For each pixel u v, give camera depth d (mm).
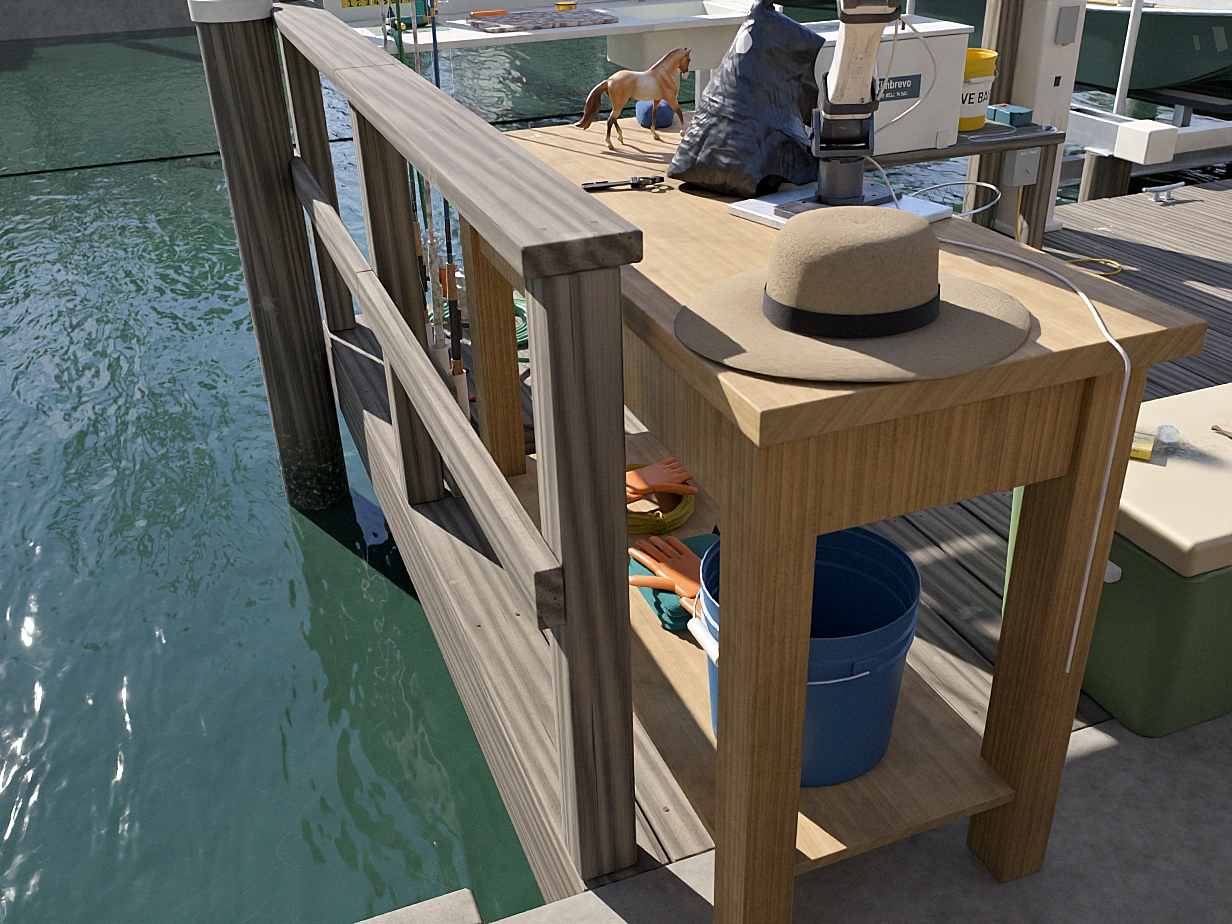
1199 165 5985
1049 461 1326
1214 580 1756
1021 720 1532
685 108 9313
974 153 3727
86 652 3142
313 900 2375
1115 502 1378
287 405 3605
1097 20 5840
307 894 2389
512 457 2388
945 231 1564
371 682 2992
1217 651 1854
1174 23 5465
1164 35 5552
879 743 1604
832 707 1513
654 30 3163
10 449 4244
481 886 2394
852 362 1155
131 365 4915
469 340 3024
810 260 1189
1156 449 1965
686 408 1344
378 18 3393
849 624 1748
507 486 1590
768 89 1664
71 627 3246
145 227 6751
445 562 2455
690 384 1240
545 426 1358
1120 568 1858
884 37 3442
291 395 3586
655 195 1766
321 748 2777
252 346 5066
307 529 3680
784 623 1266
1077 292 1338
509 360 2286
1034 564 1441
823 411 1115
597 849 1662
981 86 3809
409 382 2027
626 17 3281
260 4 3082
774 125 1669
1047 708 1511
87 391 4688
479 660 2157
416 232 2732
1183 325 1246
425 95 1964
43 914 2364
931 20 3680
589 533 1407
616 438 1360
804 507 1201
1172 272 3915
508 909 2340
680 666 1836
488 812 2577
